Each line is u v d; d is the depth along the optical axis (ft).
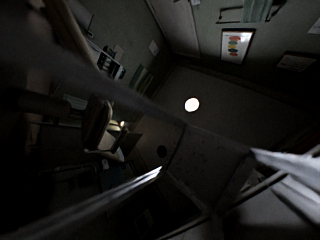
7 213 2.283
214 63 5.674
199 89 7.125
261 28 2.683
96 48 3.911
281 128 4.045
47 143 3.756
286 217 0.645
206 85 6.807
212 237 0.803
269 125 4.338
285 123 3.980
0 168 1.717
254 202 0.990
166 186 7.632
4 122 1.367
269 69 3.593
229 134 5.428
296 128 3.720
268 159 0.658
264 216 0.781
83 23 3.507
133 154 10.110
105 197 0.809
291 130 3.824
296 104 3.768
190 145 1.591
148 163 9.396
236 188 1.018
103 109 2.171
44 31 2.259
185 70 8.258
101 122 2.189
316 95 3.064
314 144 2.152
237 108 5.351
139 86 8.389
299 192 0.710
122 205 5.608
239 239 0.777
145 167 9.408
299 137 3.476
